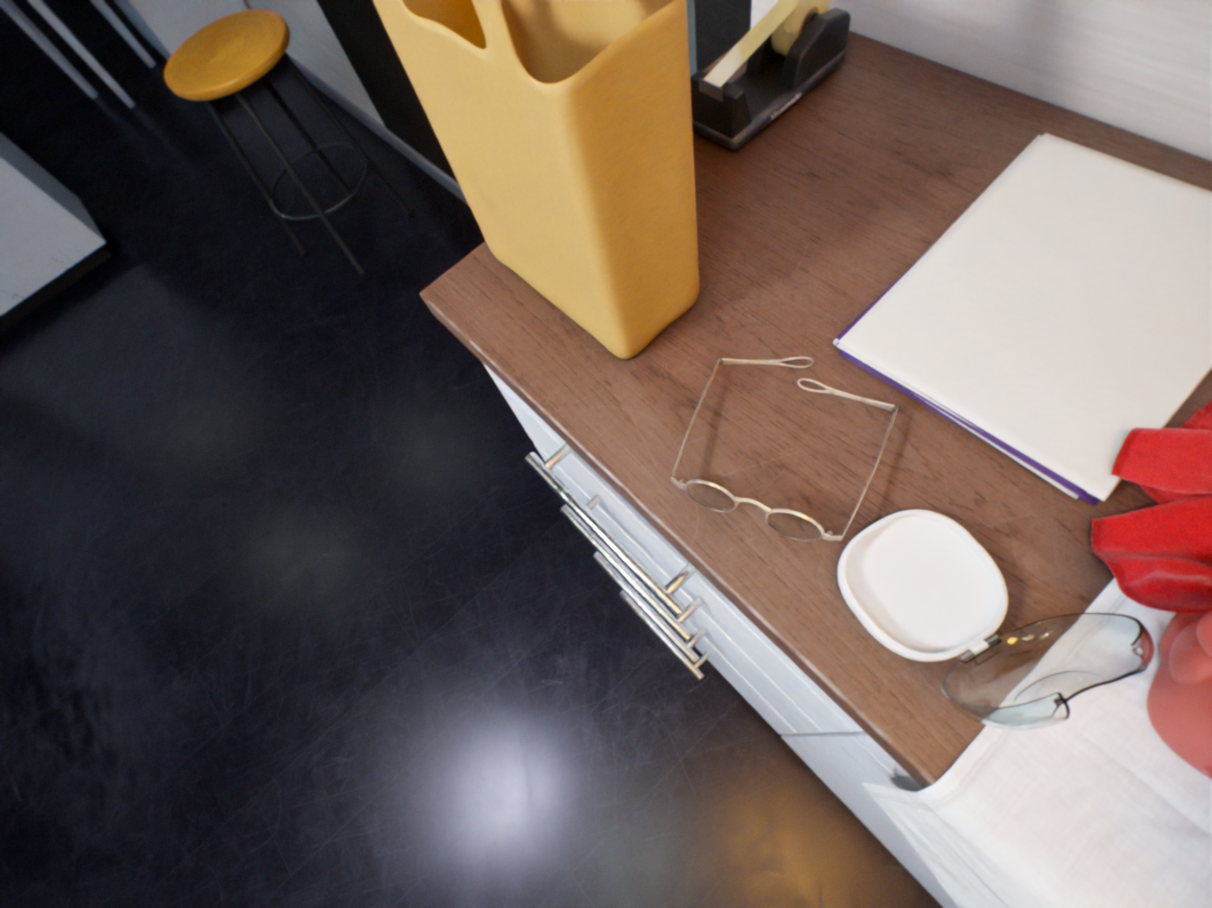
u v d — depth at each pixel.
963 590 0.342
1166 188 0.423
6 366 2.029
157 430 1.765
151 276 2.090
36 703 1.449
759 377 0.429
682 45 0.290
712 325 0.456
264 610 1.439
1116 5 0.423
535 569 1.352
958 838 0.313
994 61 0.505
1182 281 0.391
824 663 0.341
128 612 1.511
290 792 1.244
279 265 1.983
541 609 1.310
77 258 2.099
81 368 1.950
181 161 2.374
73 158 2.548
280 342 1.825
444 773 1.202
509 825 1.140
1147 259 0.402
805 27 0.506
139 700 1.400
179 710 1.370
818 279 0.456
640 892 1.055
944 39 0.523
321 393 1.704
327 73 2.179
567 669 1.244
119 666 1.449
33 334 2.076
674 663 1.209
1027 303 0.405
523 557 1.370
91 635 1.502
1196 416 0.358
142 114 2.598
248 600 1.459
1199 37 0.402
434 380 1.645
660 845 1.080
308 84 1.552
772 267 0.469
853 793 0.764
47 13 2.305
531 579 1.344
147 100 2.643
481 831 1.145
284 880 1.174
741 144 0.522
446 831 1.156
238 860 1.206
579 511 0.505
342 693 1.314
